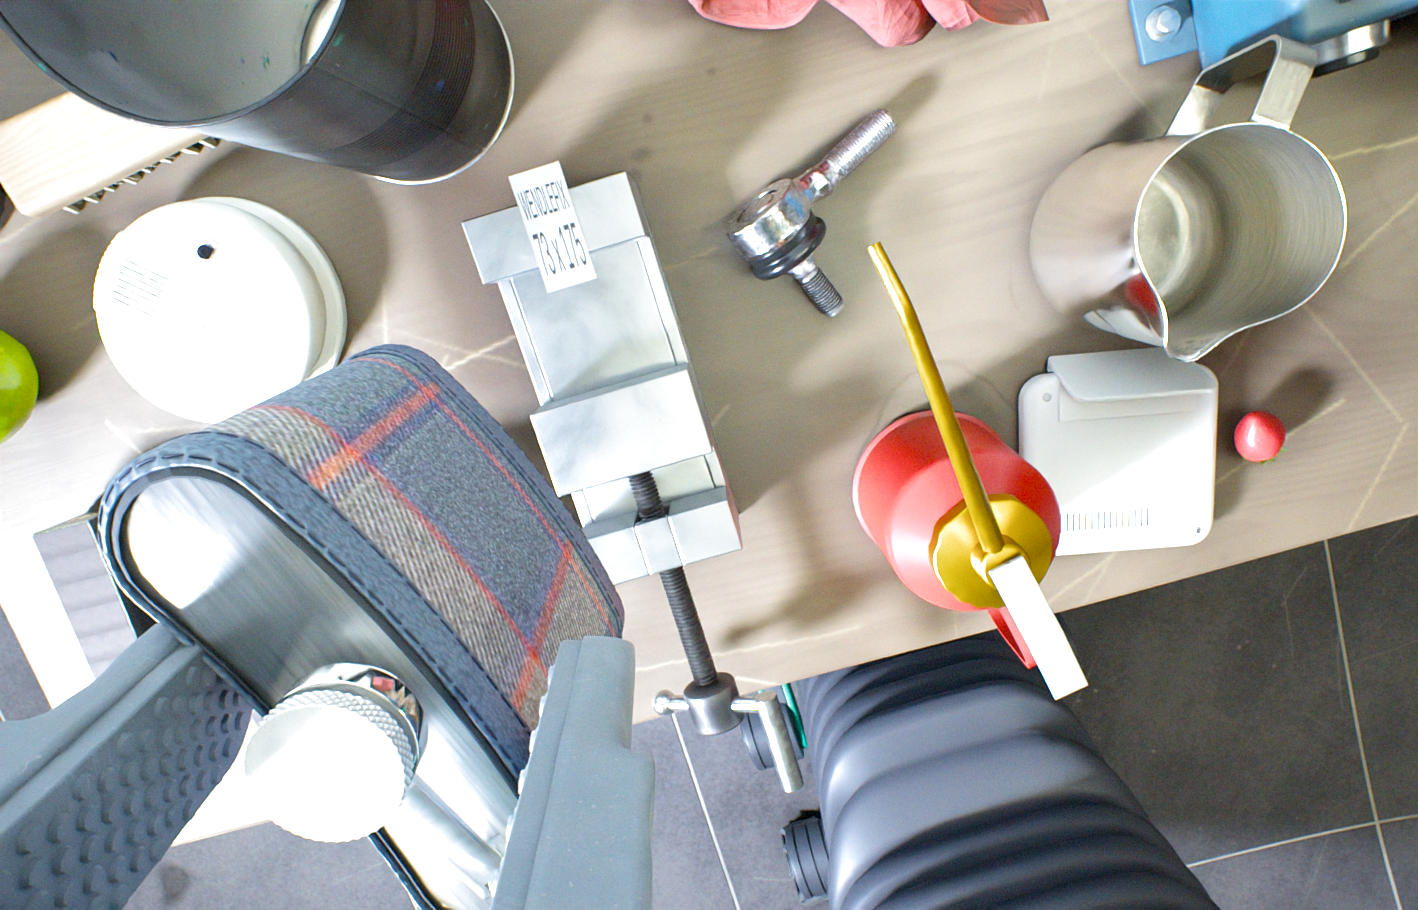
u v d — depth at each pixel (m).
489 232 0.392
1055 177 0.440
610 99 0.435
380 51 0.278
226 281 0.422
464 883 0.143
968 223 0.445
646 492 0.425
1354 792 1.440
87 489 0.479
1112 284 0.367
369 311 0.457
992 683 0.793
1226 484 0.470
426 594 0.143
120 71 0.285
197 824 0.519
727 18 0.422
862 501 0.454
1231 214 0.418
